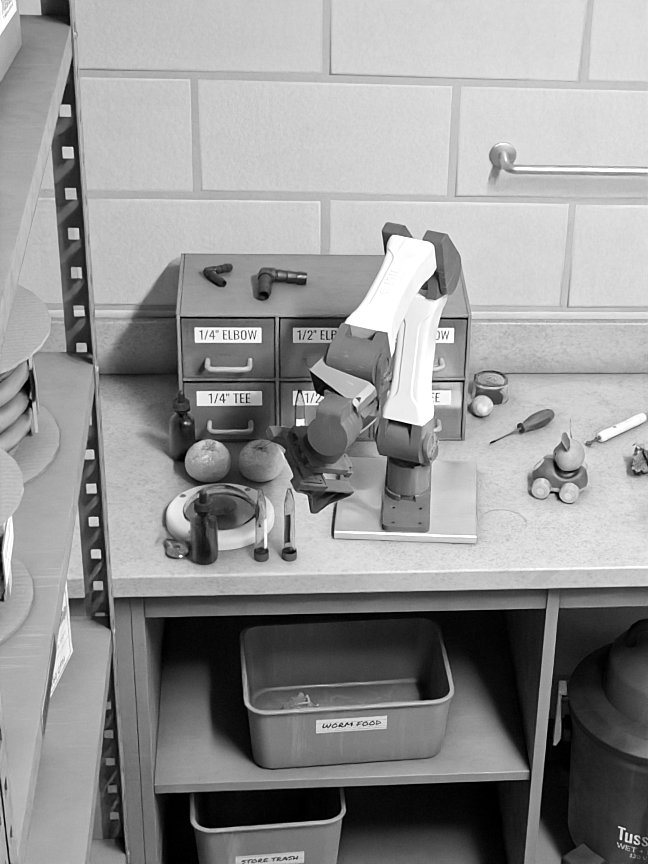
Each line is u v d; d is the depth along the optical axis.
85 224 2.126
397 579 2.705
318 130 2.956
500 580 2.733
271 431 2.549
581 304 3.189
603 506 2.887
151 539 2.718
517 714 3.111
